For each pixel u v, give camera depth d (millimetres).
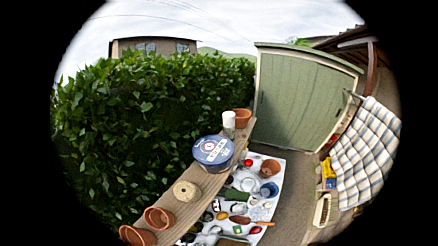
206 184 258
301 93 993
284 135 1447
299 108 1107
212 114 787
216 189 242
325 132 1055
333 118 891
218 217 309
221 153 271
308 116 1112
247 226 252
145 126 311
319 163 1109
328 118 942
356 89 1010
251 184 562
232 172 609
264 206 371
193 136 524
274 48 833
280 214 575
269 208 358
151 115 330
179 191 178
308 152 1362
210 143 308
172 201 182
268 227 425
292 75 933
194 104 565
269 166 660
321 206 365
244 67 1198
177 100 413
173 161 427
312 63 715
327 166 873
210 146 297
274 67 984
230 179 527
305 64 771
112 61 123
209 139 326
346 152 393
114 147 185
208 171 281
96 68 82
